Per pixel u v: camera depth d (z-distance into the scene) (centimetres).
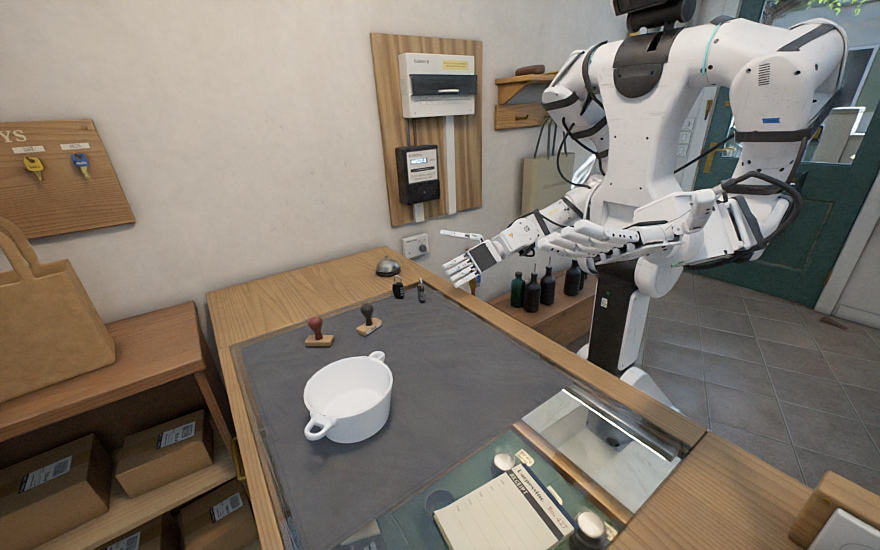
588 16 170.8
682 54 64.6
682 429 58.6
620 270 91.2
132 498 97.9
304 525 47.4
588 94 83.0
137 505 96.3
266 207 116.5
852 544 37.7
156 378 80.9
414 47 125.5
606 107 79.7
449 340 83.7
